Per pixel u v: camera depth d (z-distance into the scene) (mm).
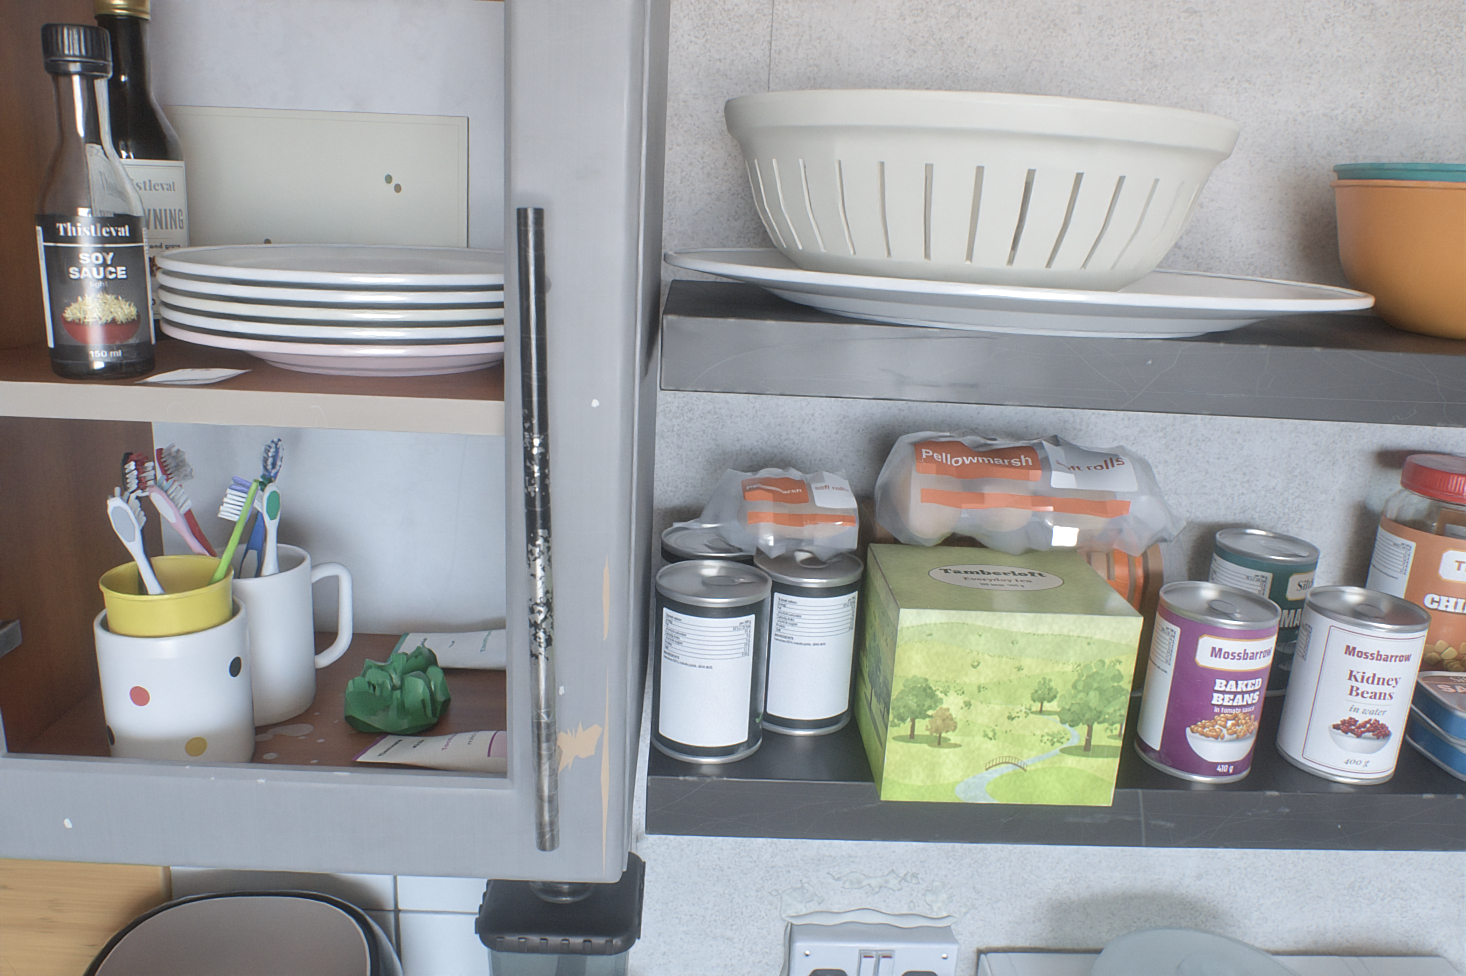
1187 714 688
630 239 510
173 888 953
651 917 979
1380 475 882
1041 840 692
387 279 548
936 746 649
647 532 756
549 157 498
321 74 767
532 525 504
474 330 575
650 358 679
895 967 959
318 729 725
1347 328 729
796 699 724
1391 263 685
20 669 672
